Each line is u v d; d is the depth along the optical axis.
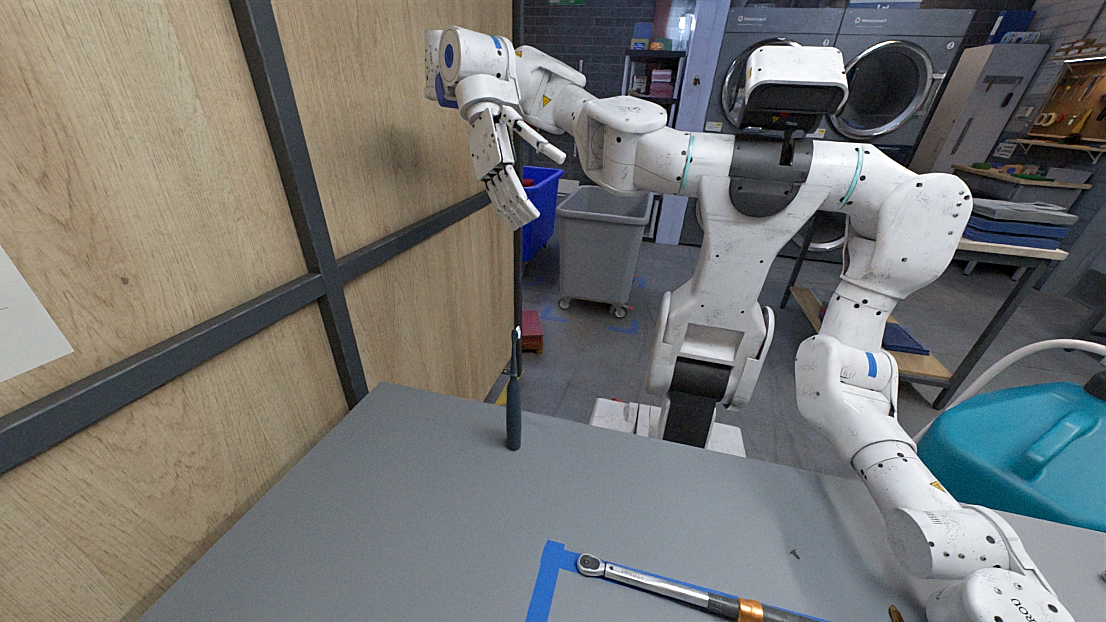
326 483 0.612
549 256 3.776
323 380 0.784
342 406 0.851
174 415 0.531
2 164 0.357
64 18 0.378
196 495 0.578
